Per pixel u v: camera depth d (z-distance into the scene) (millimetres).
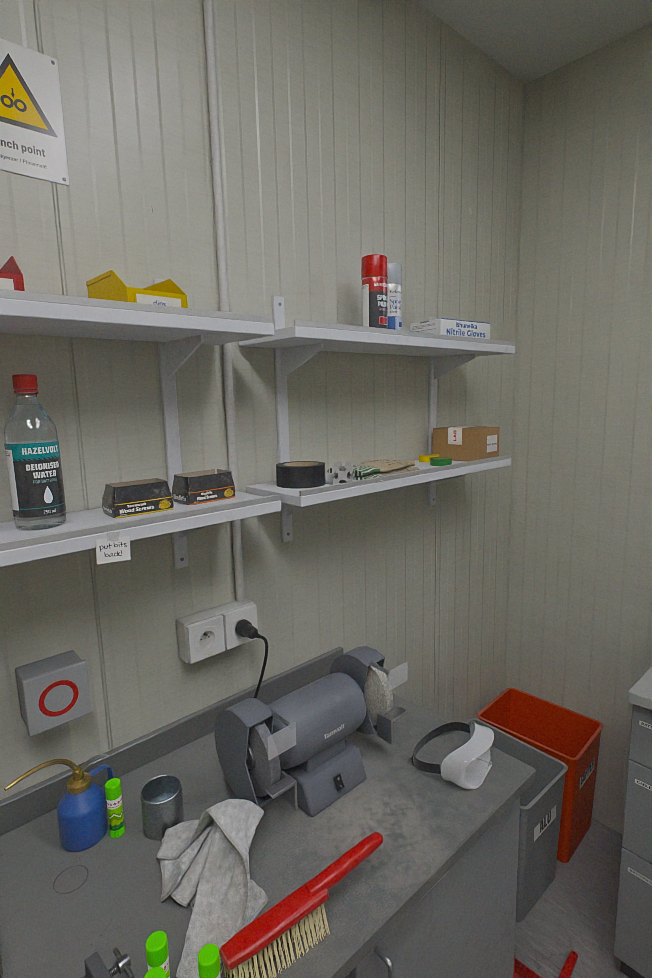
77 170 934
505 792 1024
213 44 1056
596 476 1844
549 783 1627
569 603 1975
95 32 930
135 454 1057
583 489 1883
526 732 2131
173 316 854
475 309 1794
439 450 1636
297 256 1273
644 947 1353
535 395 1972
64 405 960
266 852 901
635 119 1624
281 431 1281
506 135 1809
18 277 728
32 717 910
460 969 1019
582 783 1814
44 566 965
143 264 1028
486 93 1709
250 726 902
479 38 1612
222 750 983
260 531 1285
